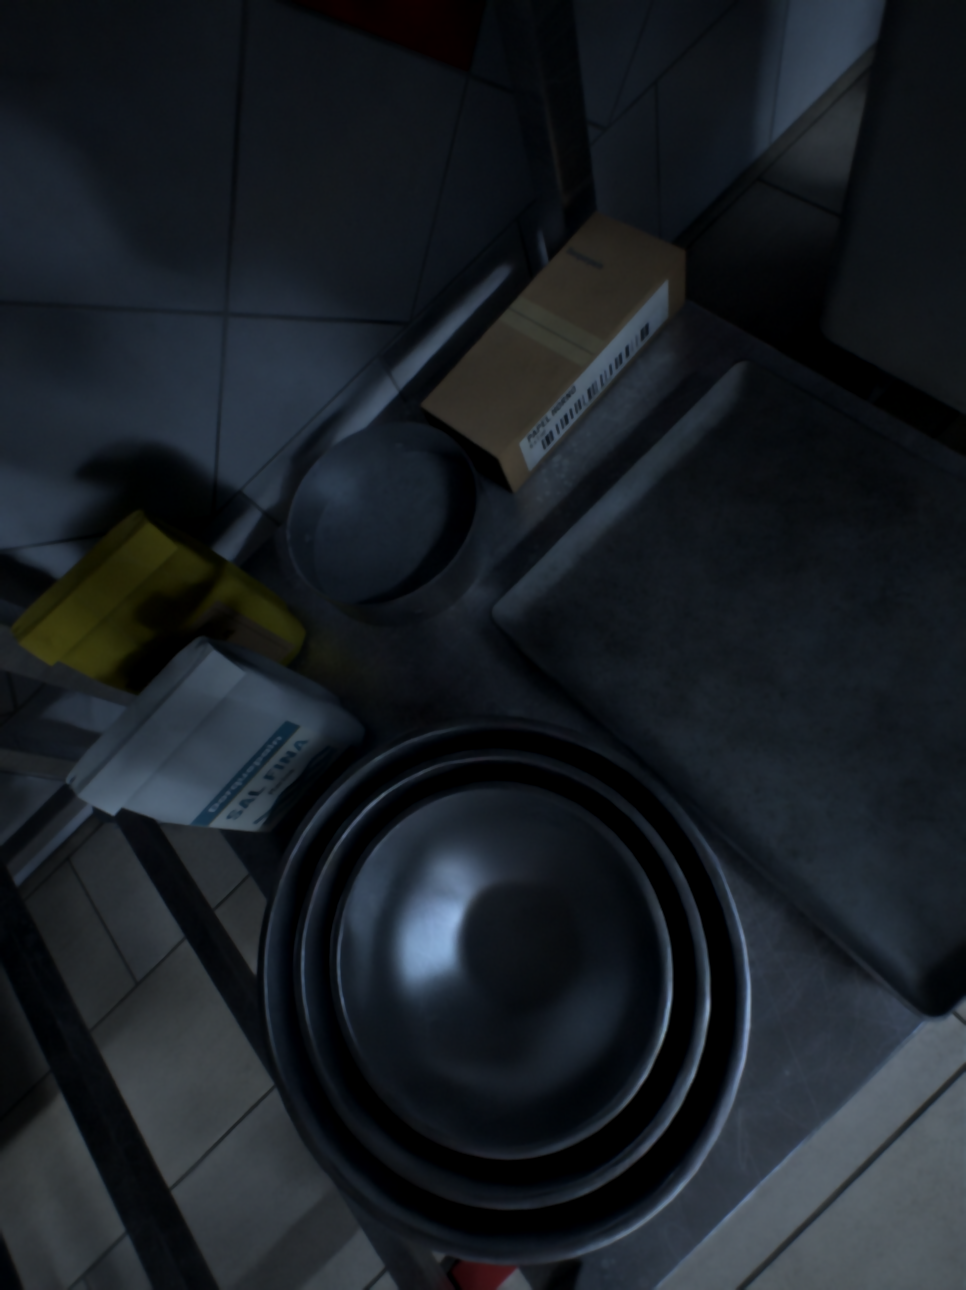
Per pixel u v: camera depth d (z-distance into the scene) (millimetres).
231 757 449
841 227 549
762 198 867
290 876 452
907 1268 547
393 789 456
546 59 488
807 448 526
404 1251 513
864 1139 578
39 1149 777
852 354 673
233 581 526
